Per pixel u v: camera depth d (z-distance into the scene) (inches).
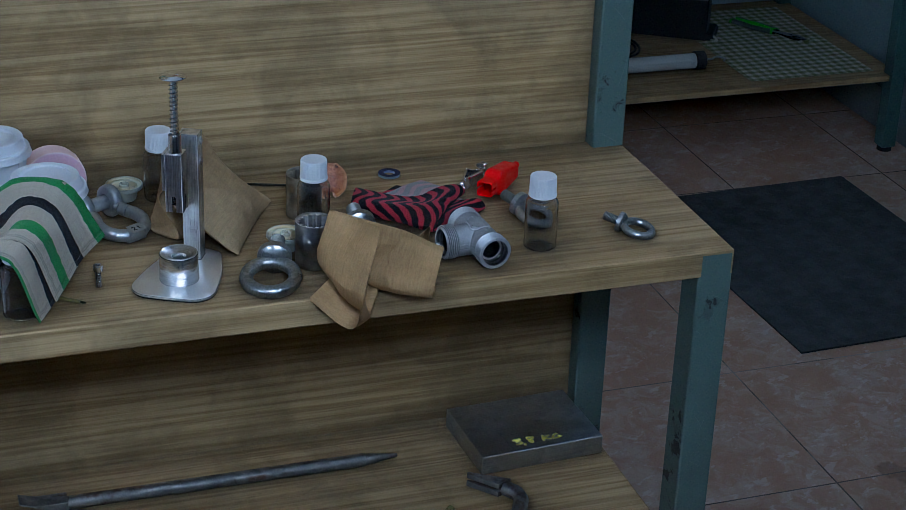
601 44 83.01
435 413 89.77
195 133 70.31
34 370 81.67
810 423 129.29
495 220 77.36
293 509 82.17
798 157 174.75
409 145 82.99
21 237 66.52
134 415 84.32
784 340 140.59
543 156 84.02
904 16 170.73
